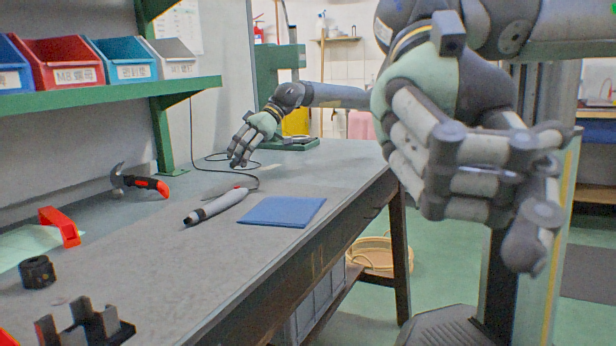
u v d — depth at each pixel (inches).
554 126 7.85
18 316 22.59
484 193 8.50
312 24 139.36
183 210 37.91
